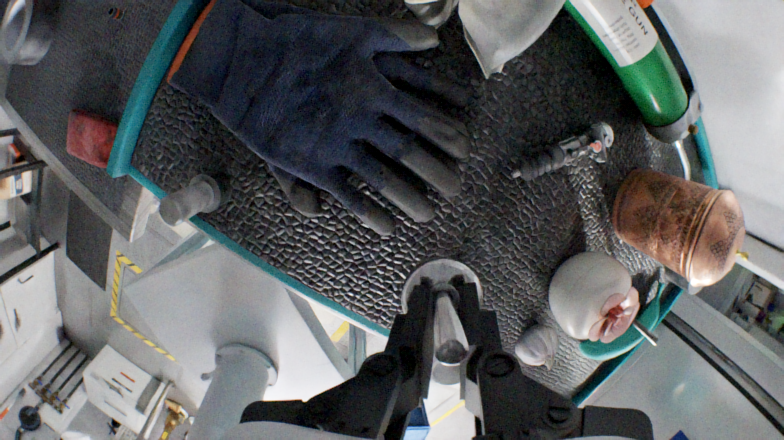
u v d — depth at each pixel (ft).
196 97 0.504
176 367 4.950
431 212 0.643
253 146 0.563
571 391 1.190
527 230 0.778
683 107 0.490
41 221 3.314
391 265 0.770
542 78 0.625
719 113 0.550
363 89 0.541
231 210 0.671
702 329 2.262
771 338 1.307
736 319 2.346
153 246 3.904
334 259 0.747
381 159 0.641
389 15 0.547
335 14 0.534
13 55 0.366
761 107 0.344
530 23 0.389
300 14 0.483
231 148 0.617
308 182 0.638
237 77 0.497
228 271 1.167
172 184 0.625
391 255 0.759
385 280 0.785
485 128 0.663
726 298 2.265
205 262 1.140
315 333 1.368
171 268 1.132
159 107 0.549
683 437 1.691
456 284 0.407
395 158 0.613
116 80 0.689
